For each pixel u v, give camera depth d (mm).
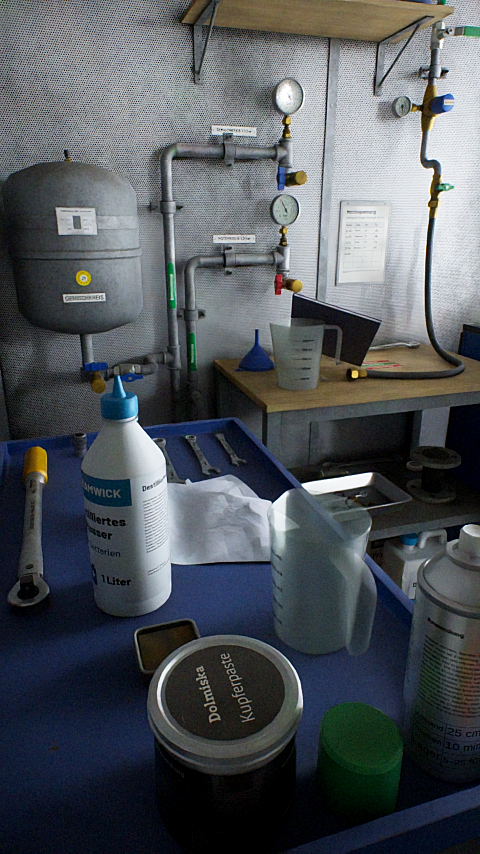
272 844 370
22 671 508
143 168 1412
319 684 493
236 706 358
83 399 1559
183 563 662
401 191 1639
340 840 351
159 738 344
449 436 1850
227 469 913
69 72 1301
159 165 1421
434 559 390
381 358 1642
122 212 1185
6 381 1482
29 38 1259
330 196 1577
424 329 1819
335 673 505
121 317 1248
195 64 1369
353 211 1612
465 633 365
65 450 989
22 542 683
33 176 1114
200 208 1485
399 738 387
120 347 1542
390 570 1673
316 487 1645
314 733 447
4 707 472
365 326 1299
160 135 1400
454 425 1820
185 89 1383
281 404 1243
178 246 1500
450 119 1613
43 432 1556
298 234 1588
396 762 372
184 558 671
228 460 948
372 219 1637
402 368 1531
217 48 1376
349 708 409
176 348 1524
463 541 372
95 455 528
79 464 933
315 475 1725
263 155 1435
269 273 1600
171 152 1367
